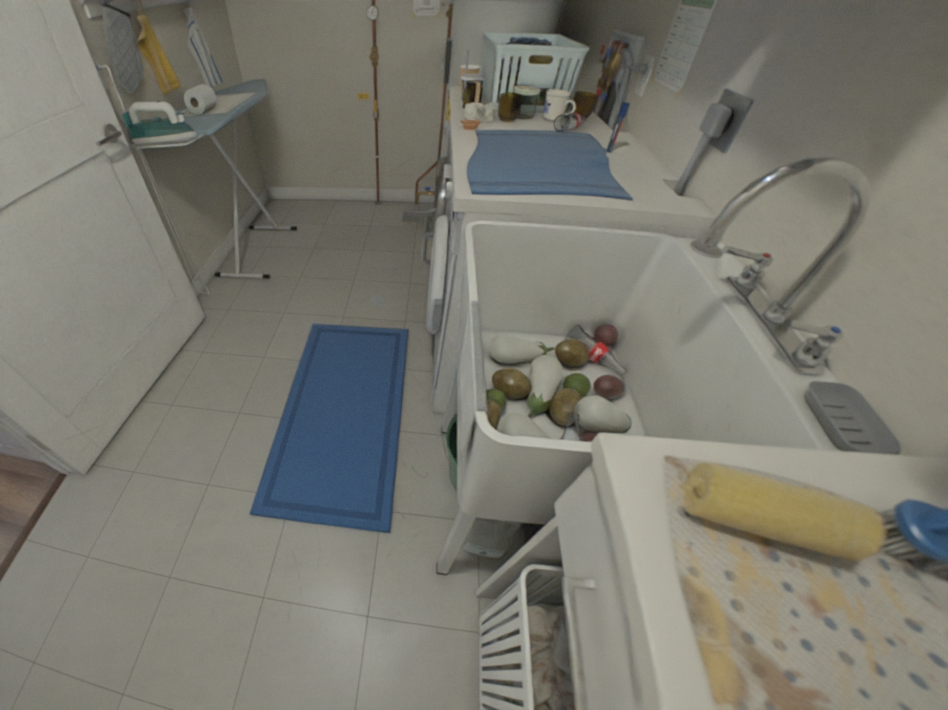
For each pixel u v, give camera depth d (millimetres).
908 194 411
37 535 1239
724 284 665
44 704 909
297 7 2015
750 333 576
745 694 237
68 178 1138
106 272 1354
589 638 387
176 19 1659
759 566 297
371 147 2578
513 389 852
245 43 2187
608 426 740
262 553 1193
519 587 692
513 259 890
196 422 1550
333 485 1338
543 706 680
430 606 1072
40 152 1028
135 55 1390
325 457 1415
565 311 970
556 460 496
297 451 1435
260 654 1004
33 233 1066
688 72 880
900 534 288
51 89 1017
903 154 415
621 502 349
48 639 1021
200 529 1251
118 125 1266
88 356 1339
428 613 1060
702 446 383
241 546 1210
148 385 1659
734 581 290
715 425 617
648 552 317
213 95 1619
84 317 1296
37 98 985
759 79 657
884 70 433
